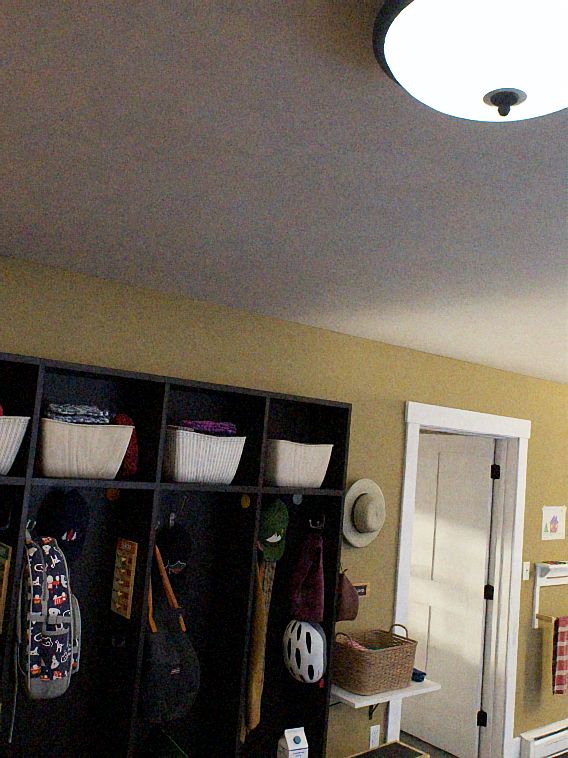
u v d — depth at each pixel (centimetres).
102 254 241.2
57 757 260.9
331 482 323.7
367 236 196.4
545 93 93.4
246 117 131.2
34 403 232.8
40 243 233.7
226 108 128.3
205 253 228.6
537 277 223.5
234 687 283.5
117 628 266.8
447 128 128.8
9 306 255.1
